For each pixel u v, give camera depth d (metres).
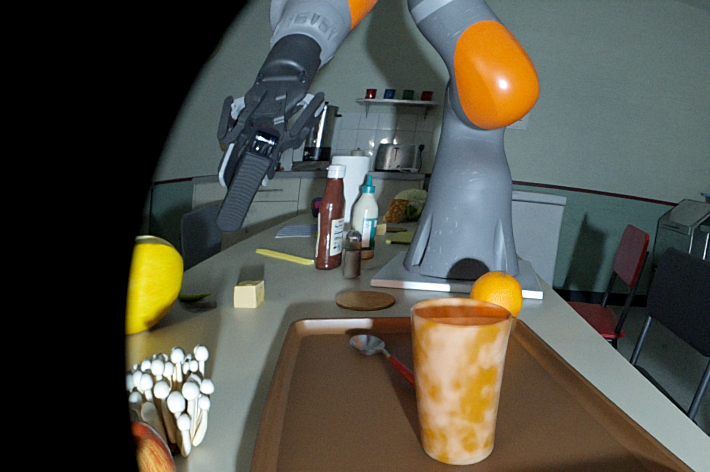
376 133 2.863
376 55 2.630
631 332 3.519
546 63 3.262
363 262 0.907
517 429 0.404
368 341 0.495
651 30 3.504
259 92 0.300
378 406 0.380
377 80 2.715
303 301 0.601
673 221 3.823
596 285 4.087
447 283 0.793
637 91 3.660
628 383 0.563
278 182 2.193
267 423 0.276
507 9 2.950
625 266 1.893
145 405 0.168
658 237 4.037
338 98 2.613
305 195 2.325
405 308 0.666
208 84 1.900
